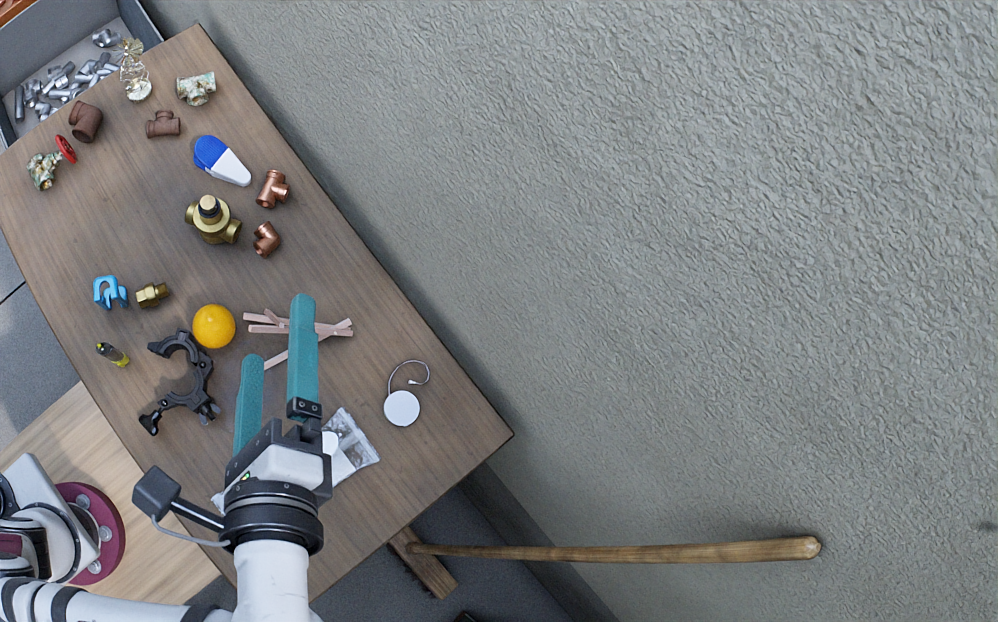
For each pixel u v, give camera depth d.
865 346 0.388
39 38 1.223
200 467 0.857
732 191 0.404
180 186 0.925
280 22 0.782
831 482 0.497
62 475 0.925
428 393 0.974
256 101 0.988
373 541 0.906
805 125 0.329
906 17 0.238
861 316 0.377
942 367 0.341
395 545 1.585
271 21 0.802
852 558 0.531
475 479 1.544
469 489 1.678
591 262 0.587
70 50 1.361
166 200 0.915
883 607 0.530
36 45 1.235
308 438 0.432
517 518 1.466
